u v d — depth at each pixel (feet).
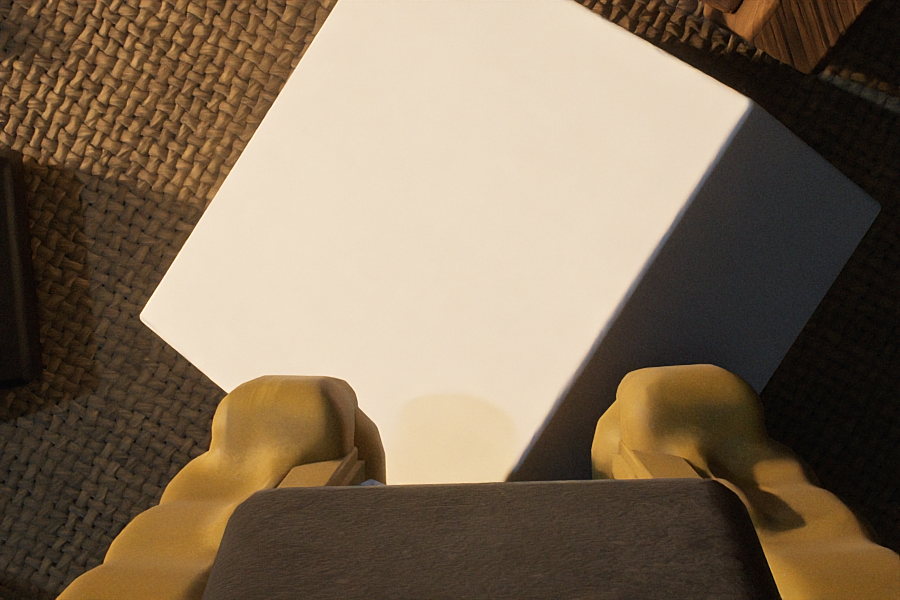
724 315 0.964
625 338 0.925
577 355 0.916
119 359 1.186
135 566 0.748
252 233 1.037
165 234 1.174
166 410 1.191
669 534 0.416
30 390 1.191
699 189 0.910
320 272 1.006
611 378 0.931
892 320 1.172
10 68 1.161
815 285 1.000
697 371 0.851
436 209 0.980
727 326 0.970
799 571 0.722
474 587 0.391
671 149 0.920
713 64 1.151
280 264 1.021
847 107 1.154
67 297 1.181
